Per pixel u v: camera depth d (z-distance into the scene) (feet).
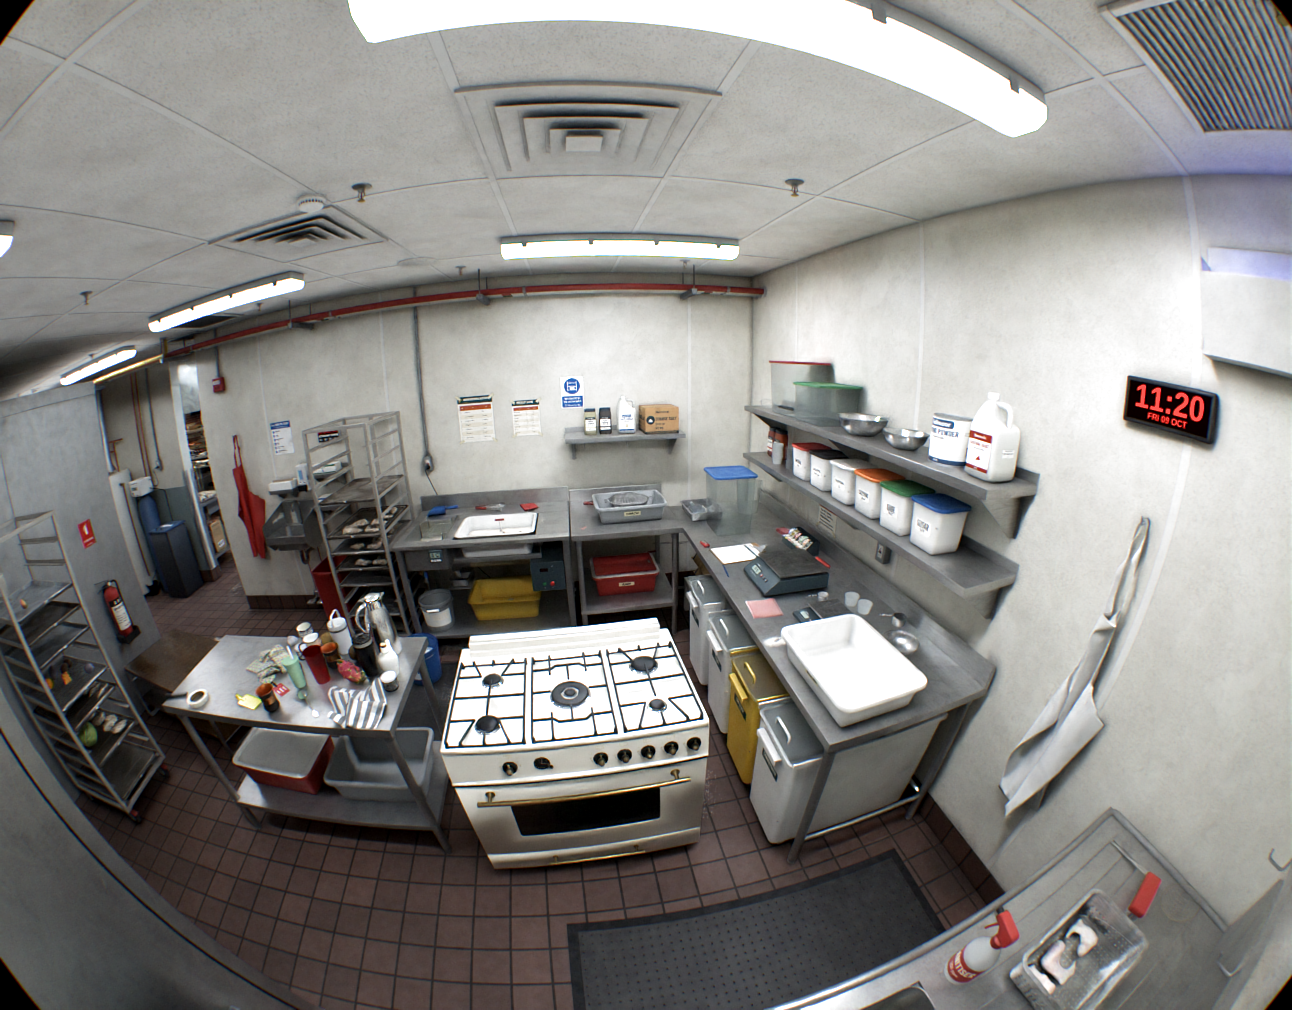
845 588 7.369
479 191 4.502
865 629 5.552
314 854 4.614
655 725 4.605
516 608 10.665
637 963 3.854
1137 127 1.298
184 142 1.522
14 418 2.792
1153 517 2.573
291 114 1.909
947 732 5.026
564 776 4.445
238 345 9.040
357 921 3.781
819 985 3.309
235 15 0.737
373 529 9.293
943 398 5.438
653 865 5.372
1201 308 1.603
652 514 10.622
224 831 4.306
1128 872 1.670
